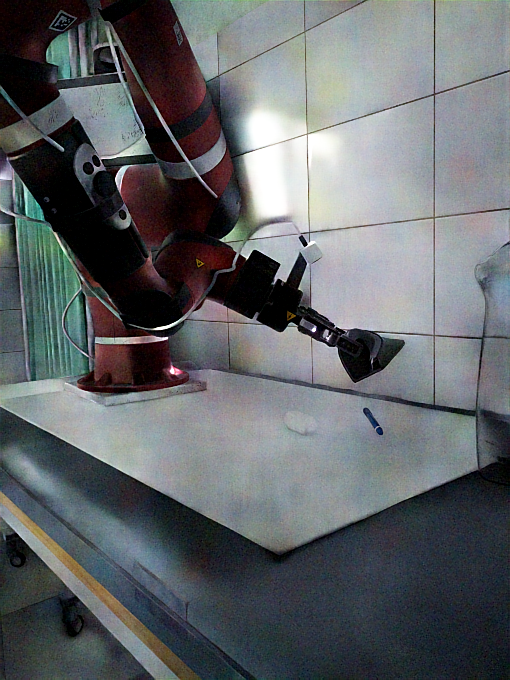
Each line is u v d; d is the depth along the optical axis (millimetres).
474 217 911
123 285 739
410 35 973
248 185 1342
